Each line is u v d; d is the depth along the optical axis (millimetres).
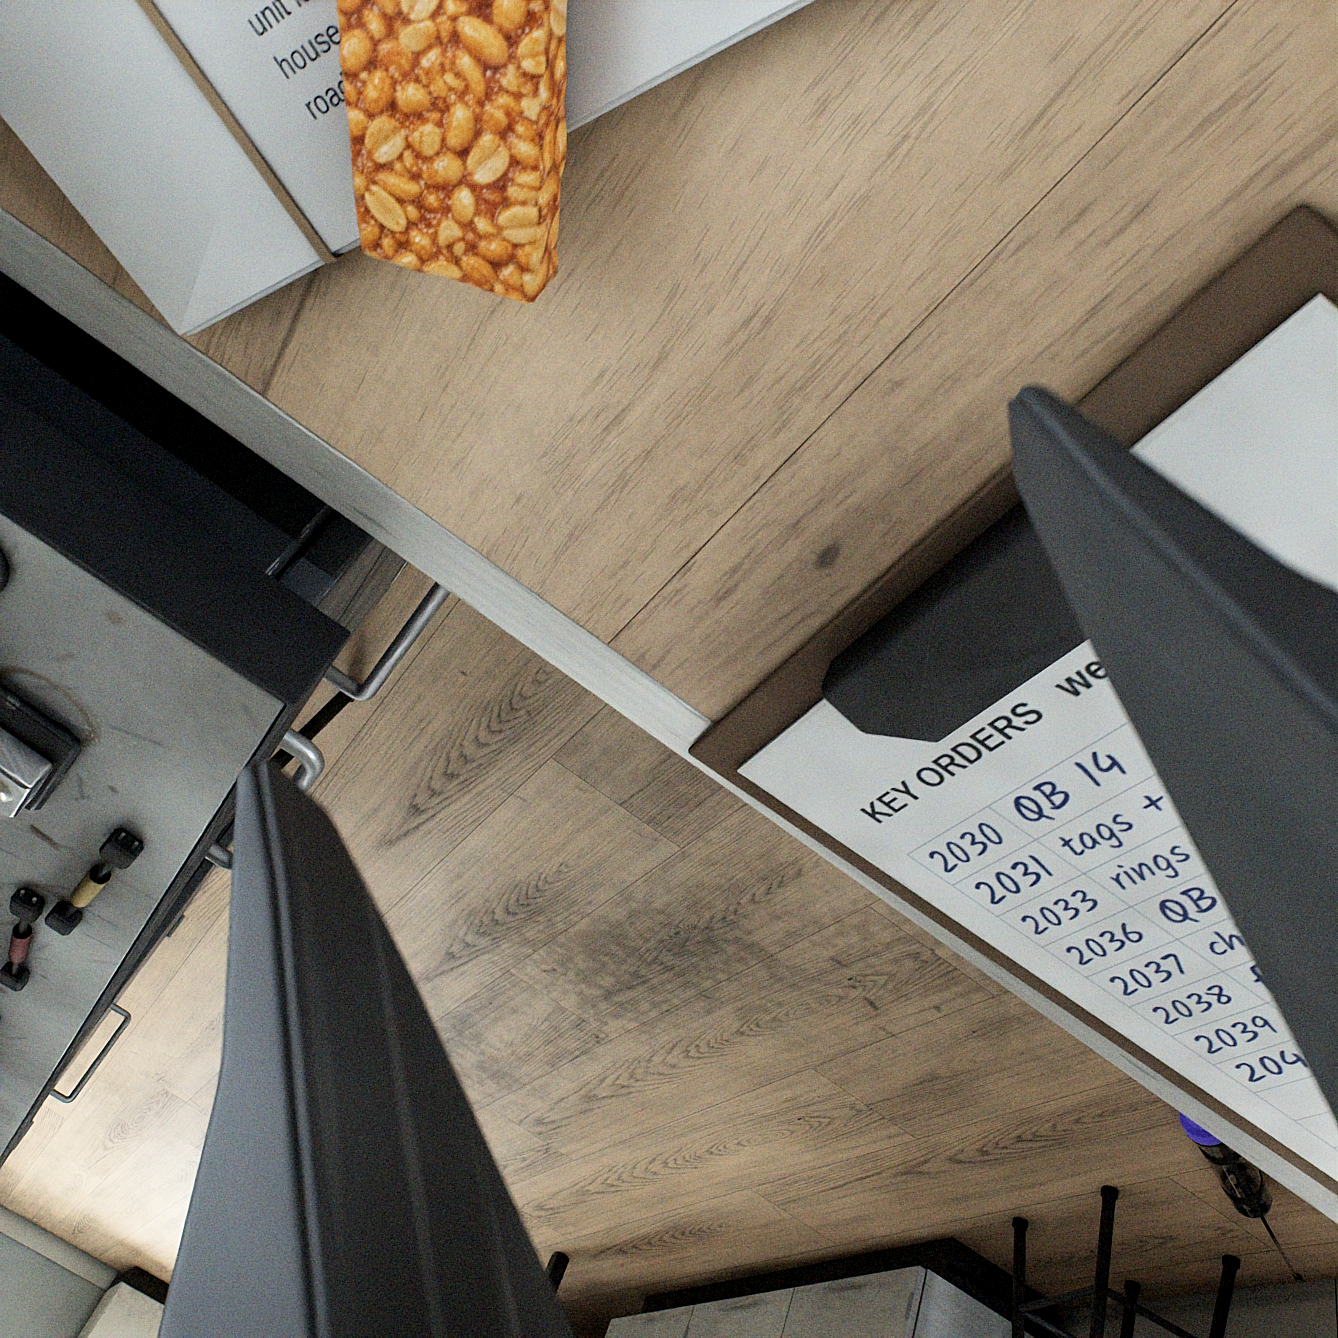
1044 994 412
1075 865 361
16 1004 684
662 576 346
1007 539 280
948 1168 2265
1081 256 247
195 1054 3278
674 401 304
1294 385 244
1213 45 214
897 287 265
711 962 2065
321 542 467
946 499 297
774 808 395
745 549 329
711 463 313
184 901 1894
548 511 345
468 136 243
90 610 386
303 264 297
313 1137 88
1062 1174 2138
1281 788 93
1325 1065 114
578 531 346
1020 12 221
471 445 338
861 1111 2233
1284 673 85
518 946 2260
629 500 331
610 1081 2513
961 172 244
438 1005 2550
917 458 292
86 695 423
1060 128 232
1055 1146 2083
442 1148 110
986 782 351
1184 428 258
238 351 344
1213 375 251
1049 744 332
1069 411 103
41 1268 5611
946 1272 2405
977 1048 1961
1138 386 258
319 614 404
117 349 360
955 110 236
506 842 2032
